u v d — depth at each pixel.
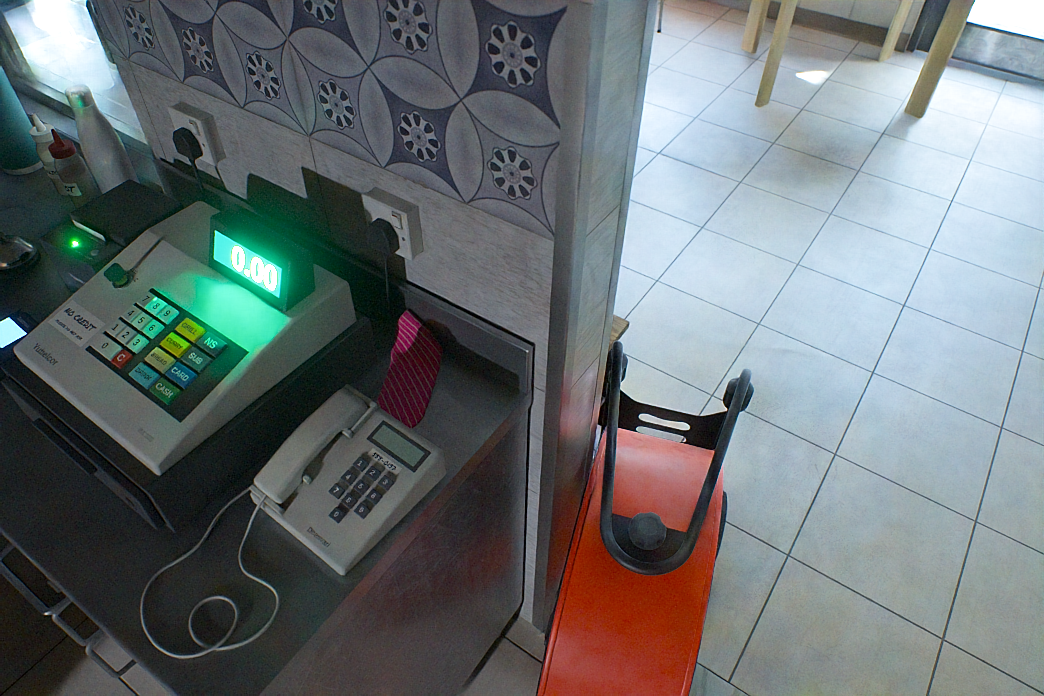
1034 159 3.322
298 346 1.011
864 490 2.075
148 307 1.020
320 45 0.955
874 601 1.844
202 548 0.949
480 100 0.852
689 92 3.722
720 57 4.011
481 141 0.891
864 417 2.260
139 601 0.898
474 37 0.801
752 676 1.713
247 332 0.980
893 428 2.231
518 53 0.780
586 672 1.163
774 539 1.964
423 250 1.100
